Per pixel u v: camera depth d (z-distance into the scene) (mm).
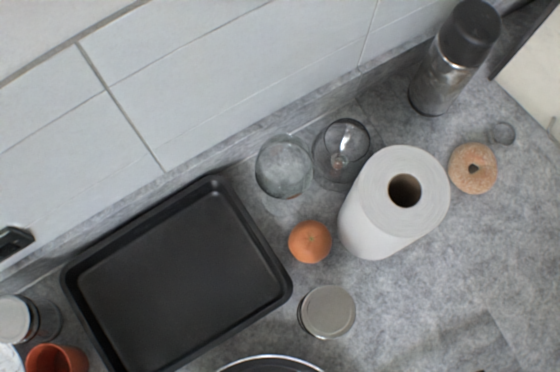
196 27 492
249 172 895
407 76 930
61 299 851
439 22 838
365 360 832
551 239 870
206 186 857
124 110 559
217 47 547
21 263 768
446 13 816
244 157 891
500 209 881
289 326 844
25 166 537
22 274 791
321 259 837
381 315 847
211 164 832
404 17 742
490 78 919
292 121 858
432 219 645
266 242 826
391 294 854
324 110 896
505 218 878
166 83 557
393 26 752
